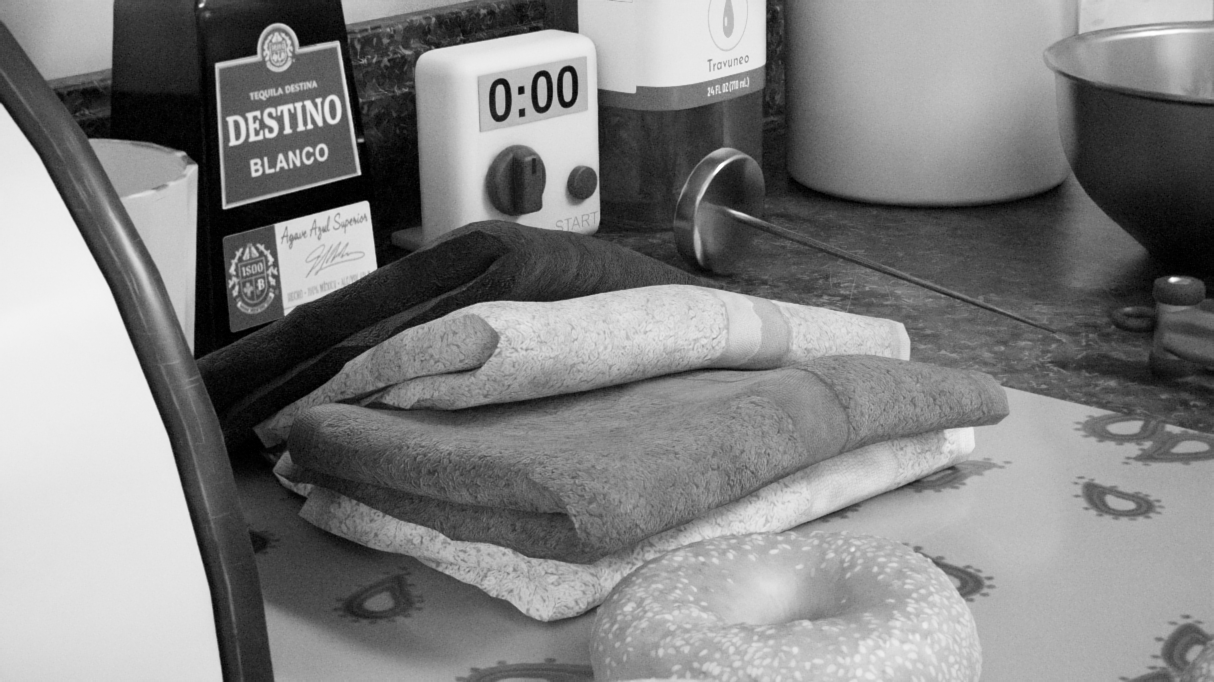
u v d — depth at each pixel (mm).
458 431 545
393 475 523
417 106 817
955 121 886
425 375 570
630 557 519
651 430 533
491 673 496
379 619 524
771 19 1035
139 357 446
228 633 449
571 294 621
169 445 443
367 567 554
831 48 898
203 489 444
